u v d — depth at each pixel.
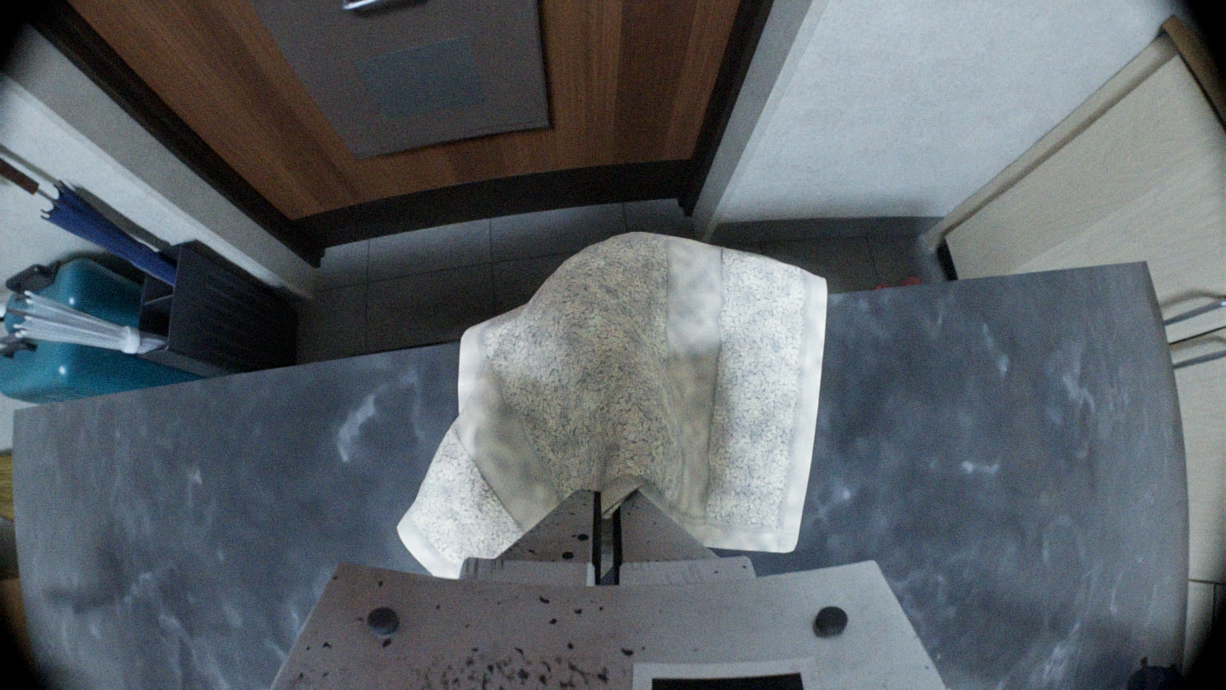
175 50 0.365
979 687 0.184
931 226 1.038
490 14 0.427
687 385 0.217
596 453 0.158
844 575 0.081
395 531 0.205
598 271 0.213
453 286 1.009
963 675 0.188
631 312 0.208
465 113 0.584
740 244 1.053
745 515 0.205
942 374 0.232
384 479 0.211
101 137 0.335
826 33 0.448
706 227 0.957
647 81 0.676
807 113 0.607
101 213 0.430
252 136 0.588
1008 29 0.381
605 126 0.780
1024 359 0.236
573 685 0.062
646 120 0.775
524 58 0.504
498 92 0.556
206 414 0.212
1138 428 0.227
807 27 0.432
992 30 0.392
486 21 0.436
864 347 0.234
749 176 0.779
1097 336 0.244
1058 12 0.323
